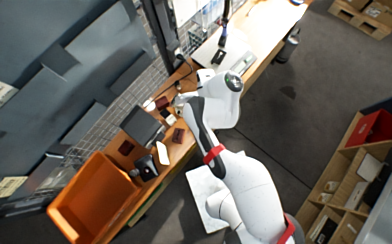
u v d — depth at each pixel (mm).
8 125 495
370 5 2013
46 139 674
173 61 1026
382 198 886
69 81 606
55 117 649
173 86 1113
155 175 958
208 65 1073
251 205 396
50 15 432
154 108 1081
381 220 843
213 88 569
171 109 1075
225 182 458
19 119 511
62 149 786
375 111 1654
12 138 554
